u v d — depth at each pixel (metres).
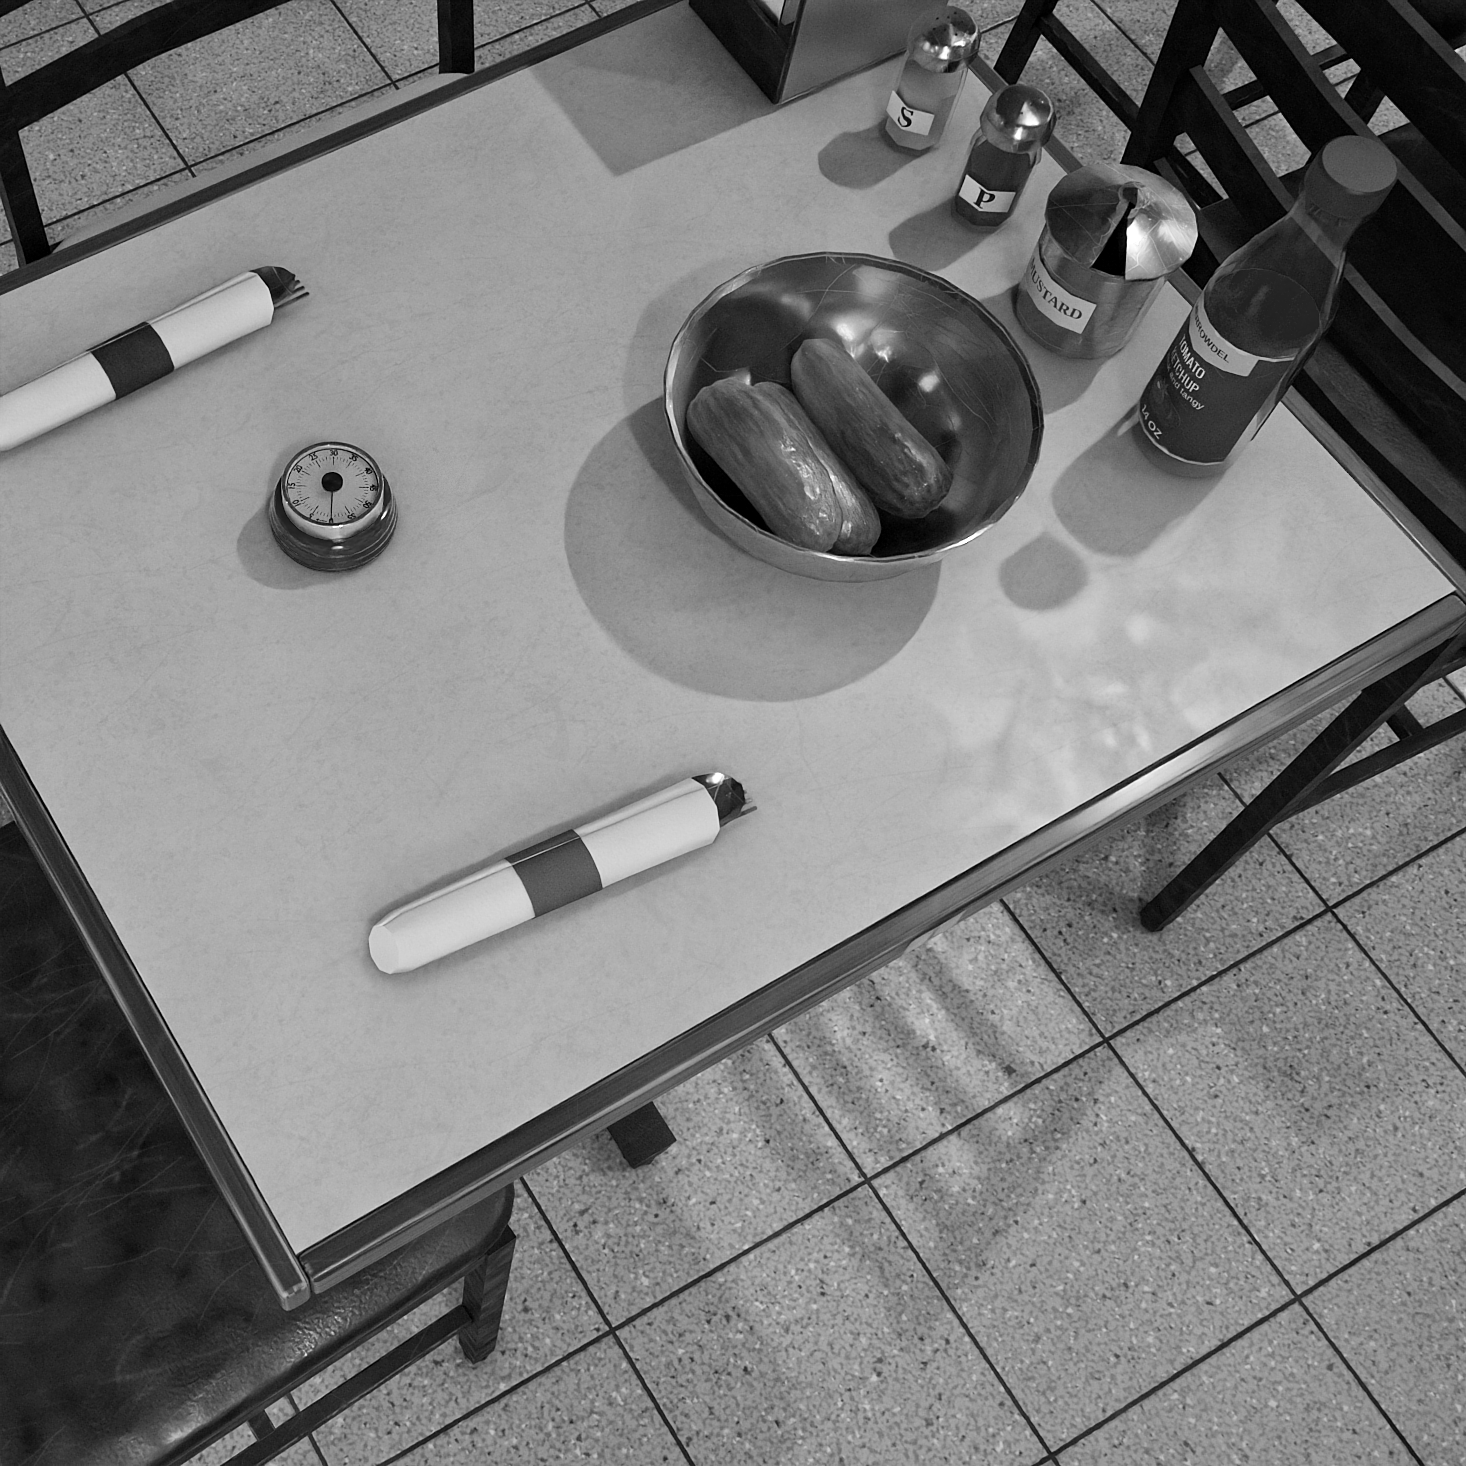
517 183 1.134
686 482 1.047
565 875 0.926
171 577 1.019
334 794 0.967
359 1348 1.590
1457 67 1.051
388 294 1.099
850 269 1.023
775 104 1.154
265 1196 0.881
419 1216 0.879
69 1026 1.204
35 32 2.200
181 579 1.018
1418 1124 1.680
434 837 0.957
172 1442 1.108
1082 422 1.067
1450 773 1.823
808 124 1.156
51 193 2.101
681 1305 1.608
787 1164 1.659
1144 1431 1.569
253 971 0.927
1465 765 1.827
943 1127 1.674
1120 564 1.028
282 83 2.171
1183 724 0.988
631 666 0.999
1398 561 1.031
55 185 2.105
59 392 1.042
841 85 1.169
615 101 1.162
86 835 0.956
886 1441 1.564
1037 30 1.999
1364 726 1.416
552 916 0.940
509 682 0.994
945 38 1.073
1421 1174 1.661
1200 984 1.732
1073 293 1.039
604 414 1.066
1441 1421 1.575
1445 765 1.827
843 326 1.049
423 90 1.541
